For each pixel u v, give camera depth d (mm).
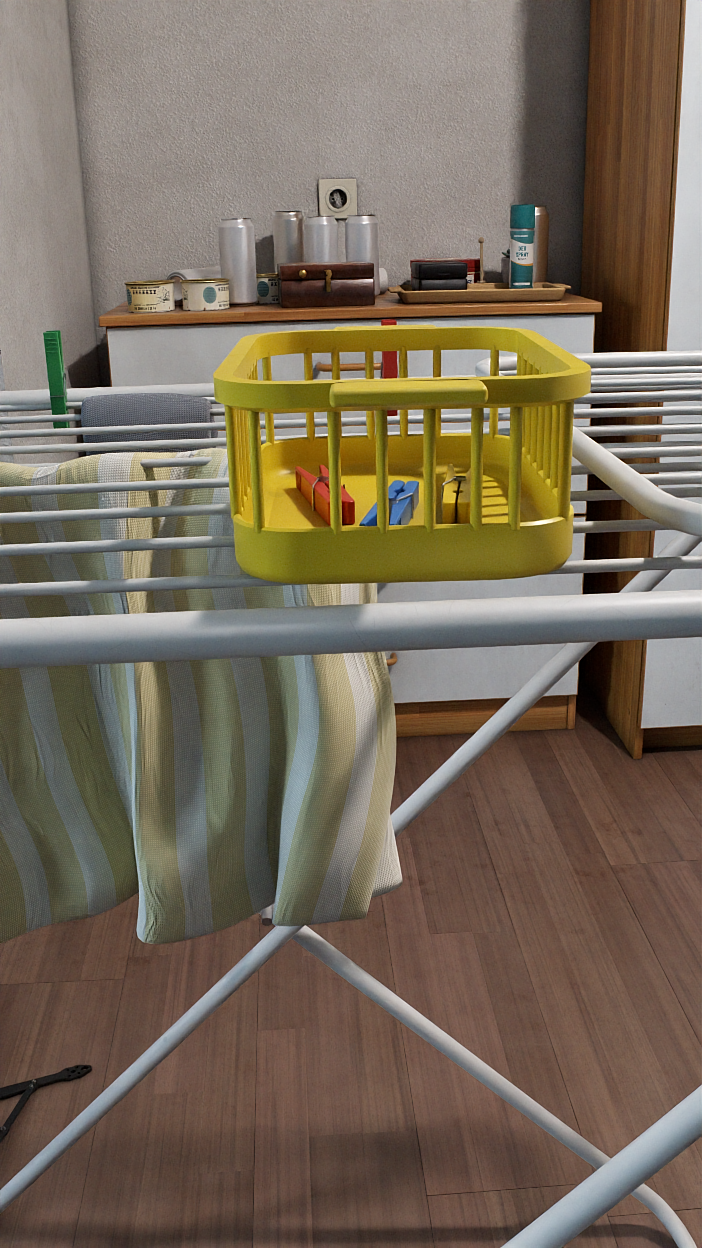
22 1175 1057
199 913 675
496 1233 1180
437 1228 1188
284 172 2330
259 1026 1500
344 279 2024
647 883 1797
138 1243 1176
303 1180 1254
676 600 371
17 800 674
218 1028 1498
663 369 774
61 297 2045
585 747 2257
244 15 2222
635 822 1977
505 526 387
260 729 651
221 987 995
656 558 421
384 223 2378
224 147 2306
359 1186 1244
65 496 609
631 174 2040
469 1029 1485
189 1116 1349
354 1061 1434
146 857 652
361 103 2294
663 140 1860
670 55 1801
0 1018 1522
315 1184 1248
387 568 392
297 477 513
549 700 2315
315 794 644
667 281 1886
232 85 2266
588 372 382
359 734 649
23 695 649
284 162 2324
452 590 2195
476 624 366
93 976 1606
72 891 701
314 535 387
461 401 353
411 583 2185
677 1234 1139
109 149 2292
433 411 373
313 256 2165
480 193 2370
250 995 1561
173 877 656
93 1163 1281
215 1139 1313
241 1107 1361
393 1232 1184
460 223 2388
